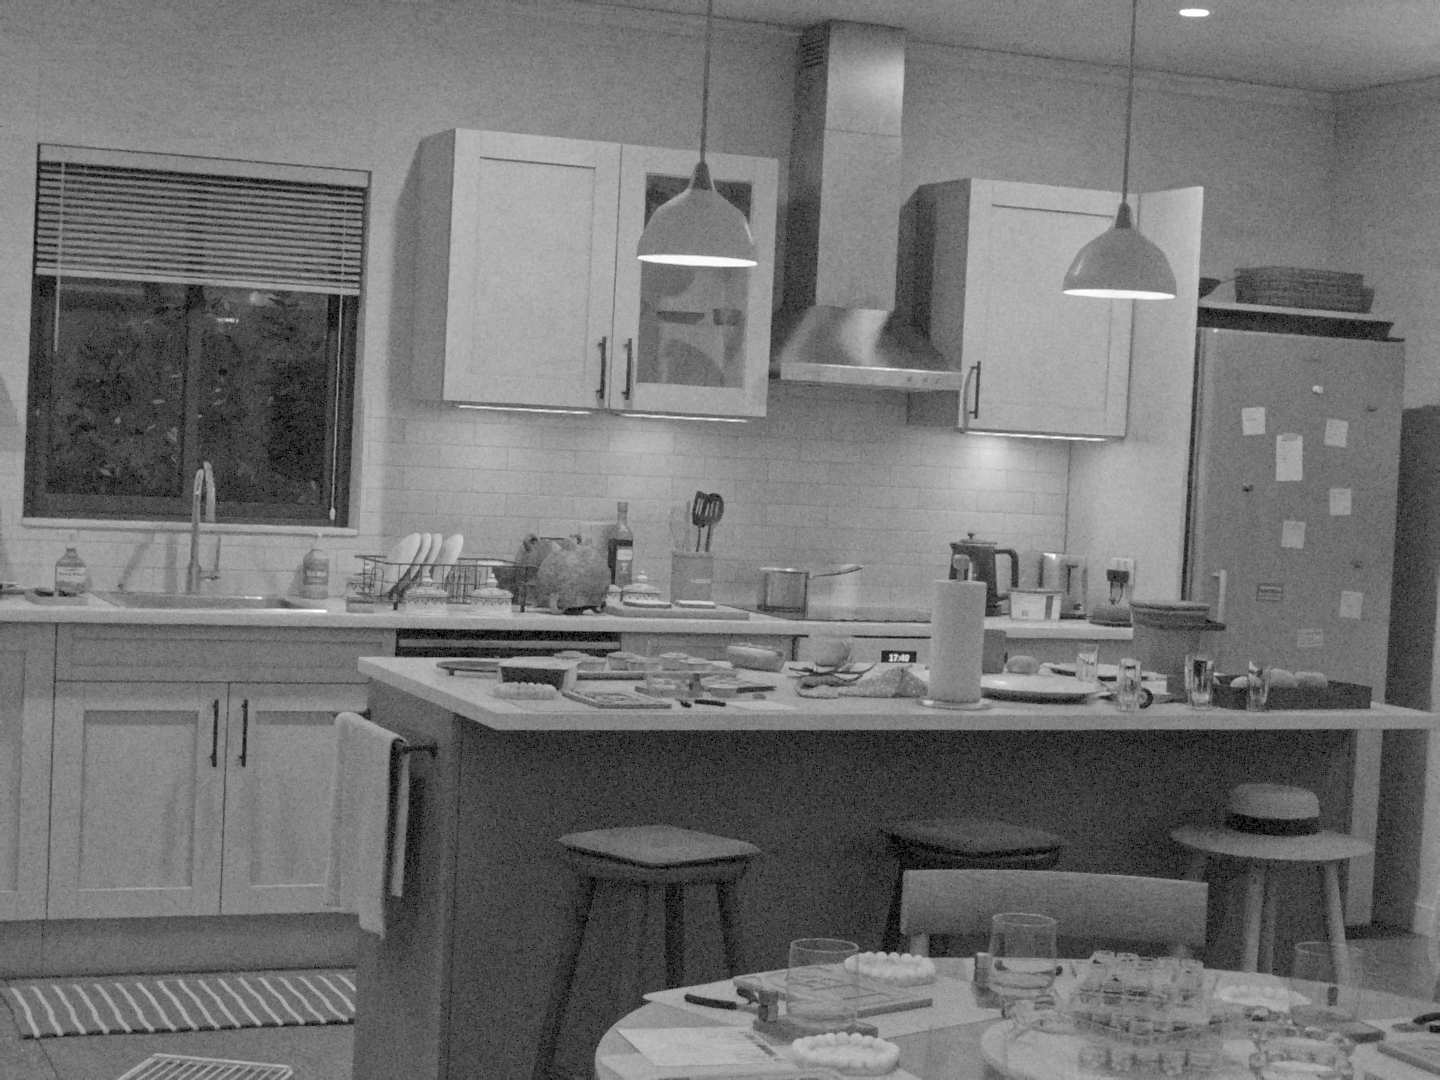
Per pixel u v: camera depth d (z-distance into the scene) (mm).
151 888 6091
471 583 6491
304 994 5983
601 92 7027
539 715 4272
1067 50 7375
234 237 6681
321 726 6238
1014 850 4569
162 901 6101
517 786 4541
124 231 6562
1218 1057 2550
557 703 4426
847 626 6734
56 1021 5580
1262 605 7145
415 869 4680
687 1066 2551
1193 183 7801
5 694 5933
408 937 4712
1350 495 7240
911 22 7027
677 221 4750
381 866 4606
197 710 6107
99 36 6483
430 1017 4564
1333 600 7241
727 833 4709
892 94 7122
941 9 6793
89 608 6003
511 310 6626
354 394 6894
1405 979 6810
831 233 7069
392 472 6849
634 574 7142
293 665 6201
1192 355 7085
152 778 6082
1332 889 4867
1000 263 7186
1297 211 7959
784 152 7255
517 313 6633
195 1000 5857
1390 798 7648
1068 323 7285
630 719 4337
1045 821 4976
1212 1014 2486
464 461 6926
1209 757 5119
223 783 6142
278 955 6288
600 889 4616
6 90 6400
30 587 6406
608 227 6709
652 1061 2562
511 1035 4565
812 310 7042
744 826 4722
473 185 6556
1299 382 7149
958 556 4707
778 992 2712
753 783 4723
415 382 6809
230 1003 5853
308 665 6216
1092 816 5018
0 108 6397
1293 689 4974
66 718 5985
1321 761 5229
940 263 7283
